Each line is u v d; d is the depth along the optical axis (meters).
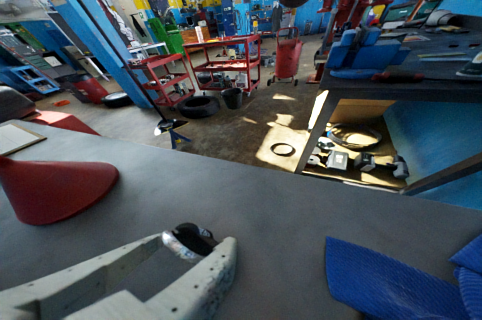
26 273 0.134
